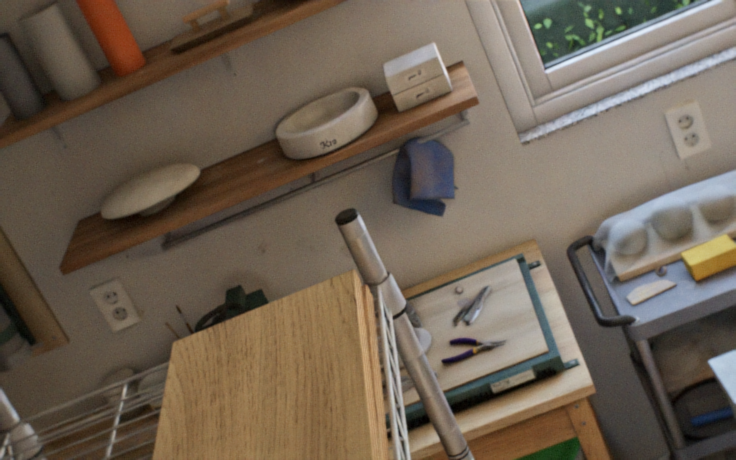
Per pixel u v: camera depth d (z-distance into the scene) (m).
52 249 3.090
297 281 3.157
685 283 2.745
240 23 2.695
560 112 3.060
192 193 2.887
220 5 2.715
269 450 1.003
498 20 2.966
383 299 1.256
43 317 3.147
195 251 3.110
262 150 2.953
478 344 2.682
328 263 3.140
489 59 2.996
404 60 2.806
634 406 3.357
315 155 2.752
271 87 2.943
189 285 3.148
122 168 3.010
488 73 2.953
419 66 2.746
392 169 3.043
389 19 2.888
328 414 1.014
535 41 3.031
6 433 1.315
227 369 1.156
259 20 2.682
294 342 1.148
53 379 3.242
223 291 3.159
